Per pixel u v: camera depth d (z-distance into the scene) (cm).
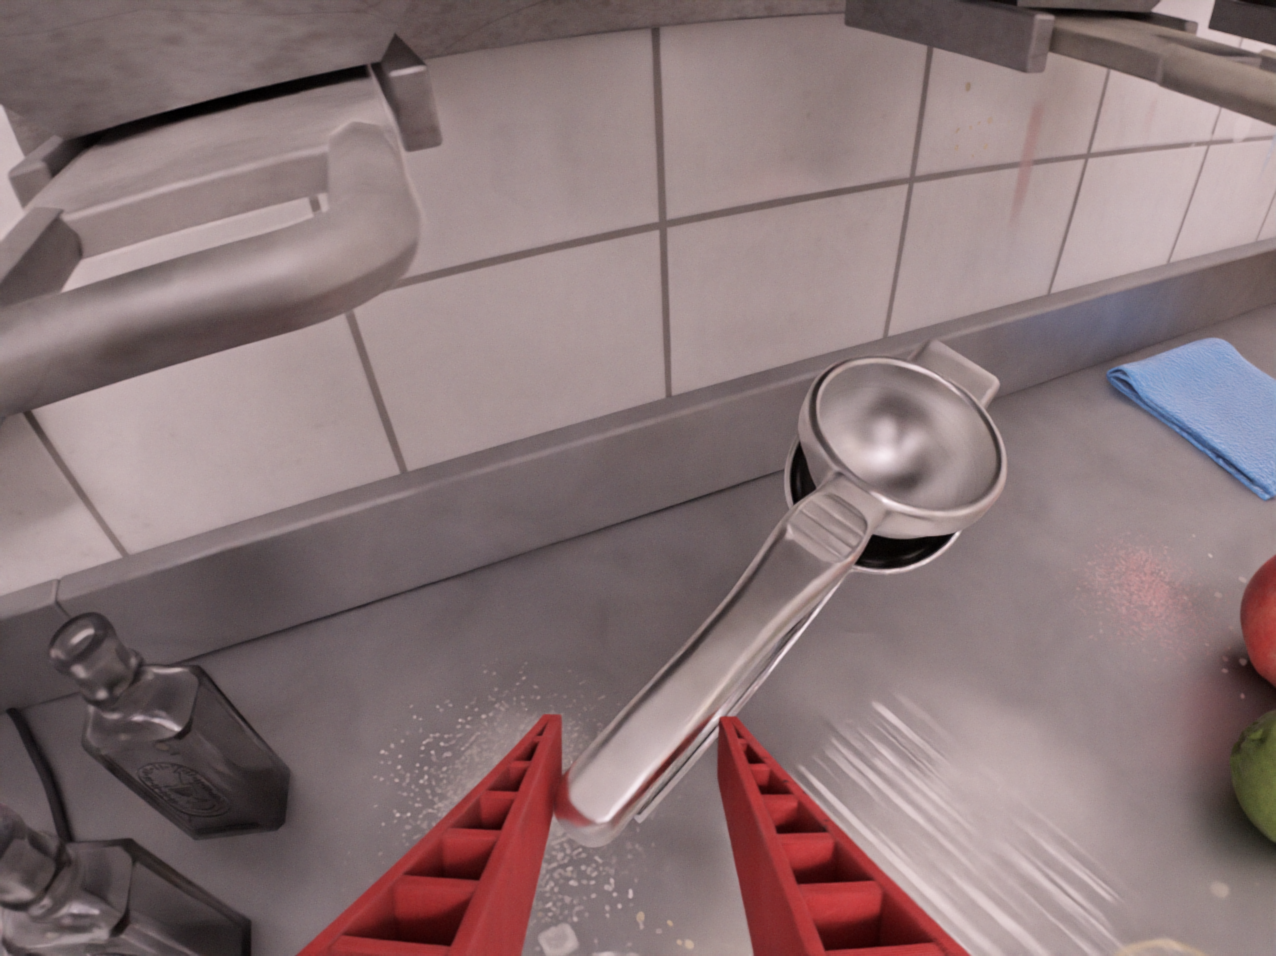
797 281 38.2
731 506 42.6
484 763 30.9
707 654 13.8
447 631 36.6
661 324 36.6
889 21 15.8
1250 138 46.0
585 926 25.4
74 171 7.9
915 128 34.9
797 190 34.6
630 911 25.8
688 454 40.5
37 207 6.3
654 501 41.9
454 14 23.1
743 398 39.5
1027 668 32.8
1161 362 49.8
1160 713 30.1
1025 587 36.6
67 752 31.0
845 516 17.9
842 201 36.0
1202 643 32.8
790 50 29.9
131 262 24.7
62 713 32.7
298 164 7.1
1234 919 22.7
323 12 8.7
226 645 35.9
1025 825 27.1
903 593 36.9
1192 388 48.5
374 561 36.4
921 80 33.2
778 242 36.2
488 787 10.8
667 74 28.7
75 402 26.8
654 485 41.0
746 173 33.0
